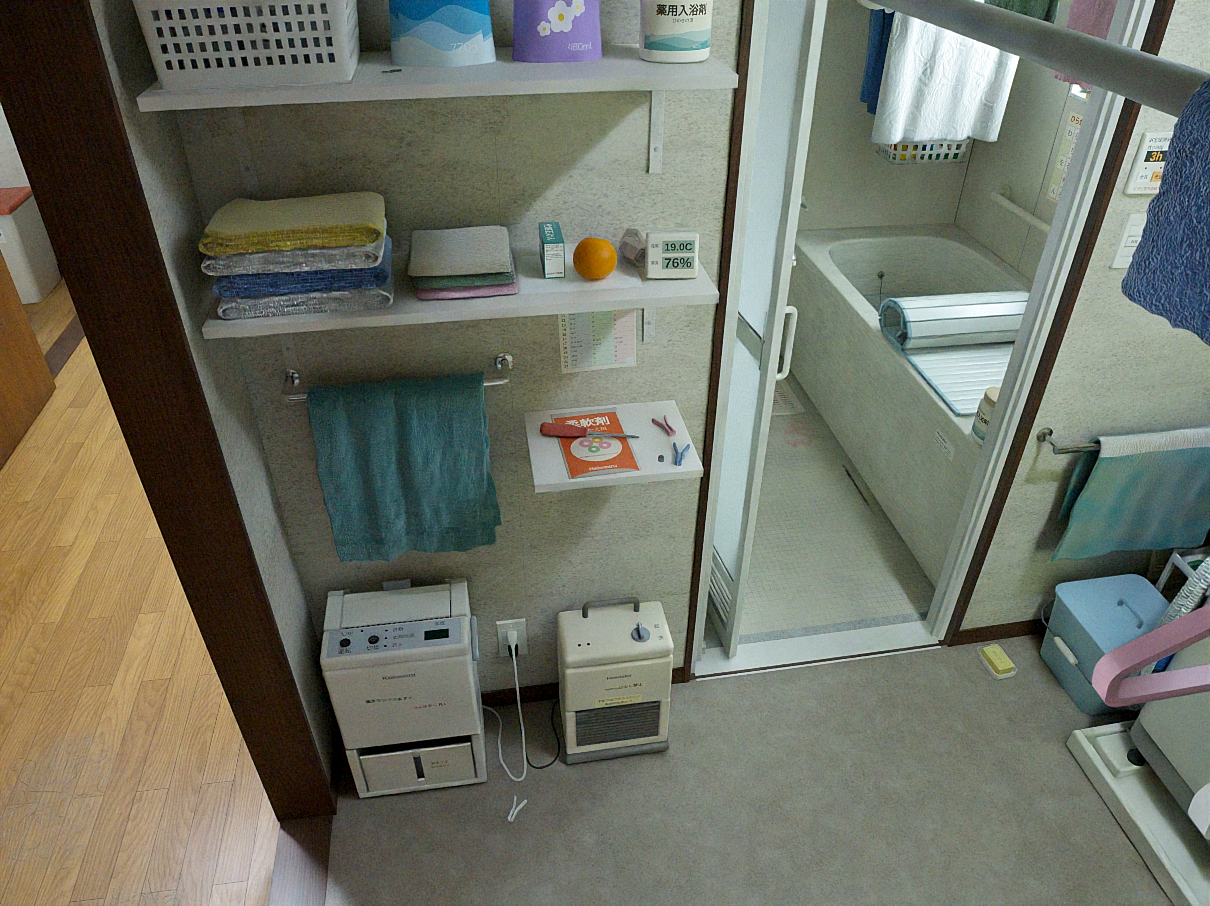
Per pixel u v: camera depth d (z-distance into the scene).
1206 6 1.446
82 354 3.697
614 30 1.323
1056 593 2.223
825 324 3.169
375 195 1.319
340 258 1.245
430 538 1.731
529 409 1.704
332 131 1.341
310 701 1.840
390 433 1.578
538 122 1.386
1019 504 2.099
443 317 1.298
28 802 1.952
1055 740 2.123
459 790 2.006
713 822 1.945
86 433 3.200
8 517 2.794
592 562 1.973
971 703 2.219
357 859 1.862
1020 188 3.092
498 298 1.330
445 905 1.782
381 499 1.650
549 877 1.836
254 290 1.250
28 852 1.851
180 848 1.872
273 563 1.646
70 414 3.306
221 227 1.201
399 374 1.611
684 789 2.014
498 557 1.917
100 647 2.344
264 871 1.834
